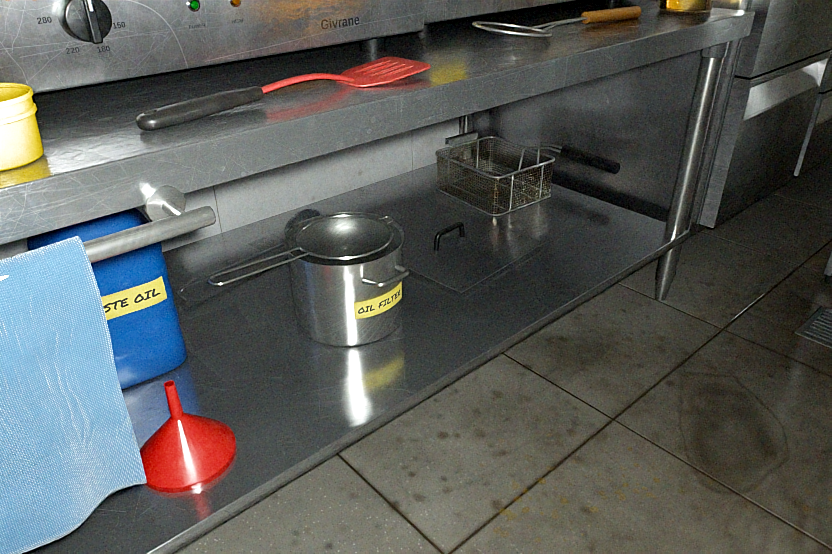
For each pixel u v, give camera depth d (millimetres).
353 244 1060
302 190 1489
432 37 935
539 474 996
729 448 1040
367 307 967
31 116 484
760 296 1438
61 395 469
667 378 1193
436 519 924
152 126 551
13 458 464
